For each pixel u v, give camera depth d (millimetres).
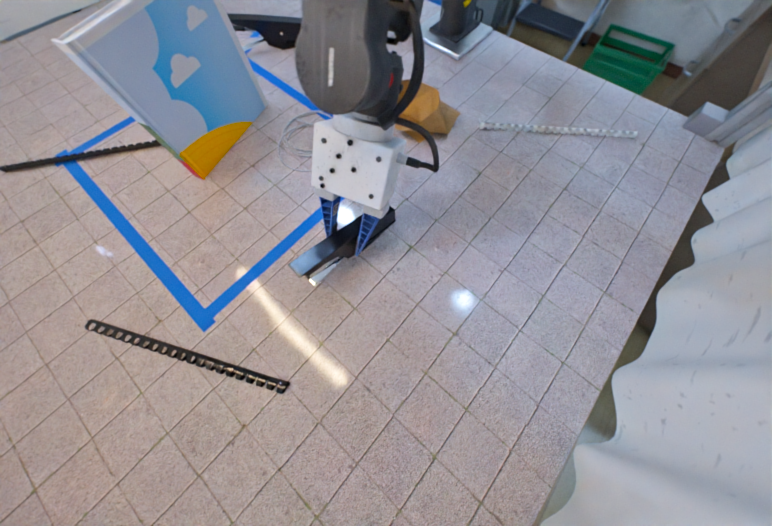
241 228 435
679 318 345
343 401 337
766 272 276
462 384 344
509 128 518
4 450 318
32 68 596
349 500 299
